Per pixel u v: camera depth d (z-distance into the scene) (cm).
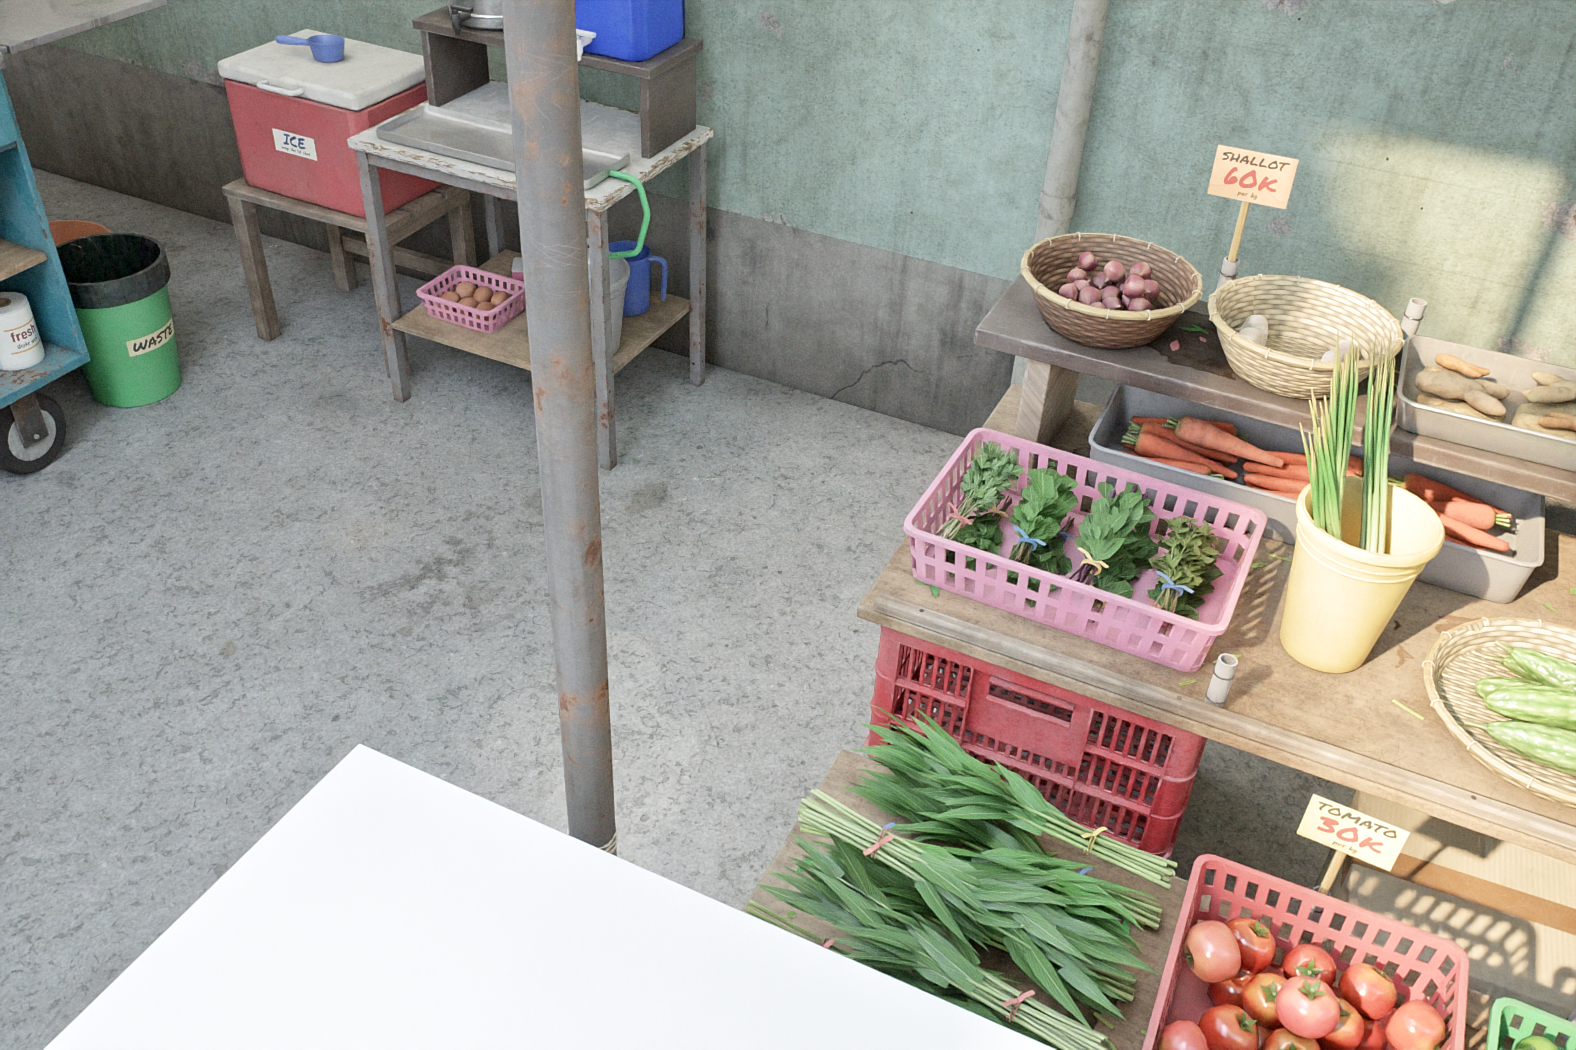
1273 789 233.2
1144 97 257.4
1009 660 161.4
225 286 361.8
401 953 115.0
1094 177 270.0
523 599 265.0
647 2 264.4
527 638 256.1
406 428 311.1
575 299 100.5
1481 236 244.1
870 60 277.8
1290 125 248.4
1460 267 248.5
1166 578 163.4
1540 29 223.2
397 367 313.8
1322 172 250.3
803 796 227.7
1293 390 167.9
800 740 237.9
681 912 119.4
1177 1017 150.3
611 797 135.2
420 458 301.8
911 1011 112.5
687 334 337.7
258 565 270.0
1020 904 143.3
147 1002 110.3
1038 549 173.1
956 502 183.7
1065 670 158.6
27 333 281.0
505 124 286.1
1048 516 172.6
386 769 131.3
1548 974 174.7
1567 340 247.0
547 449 108.3
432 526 282.4
